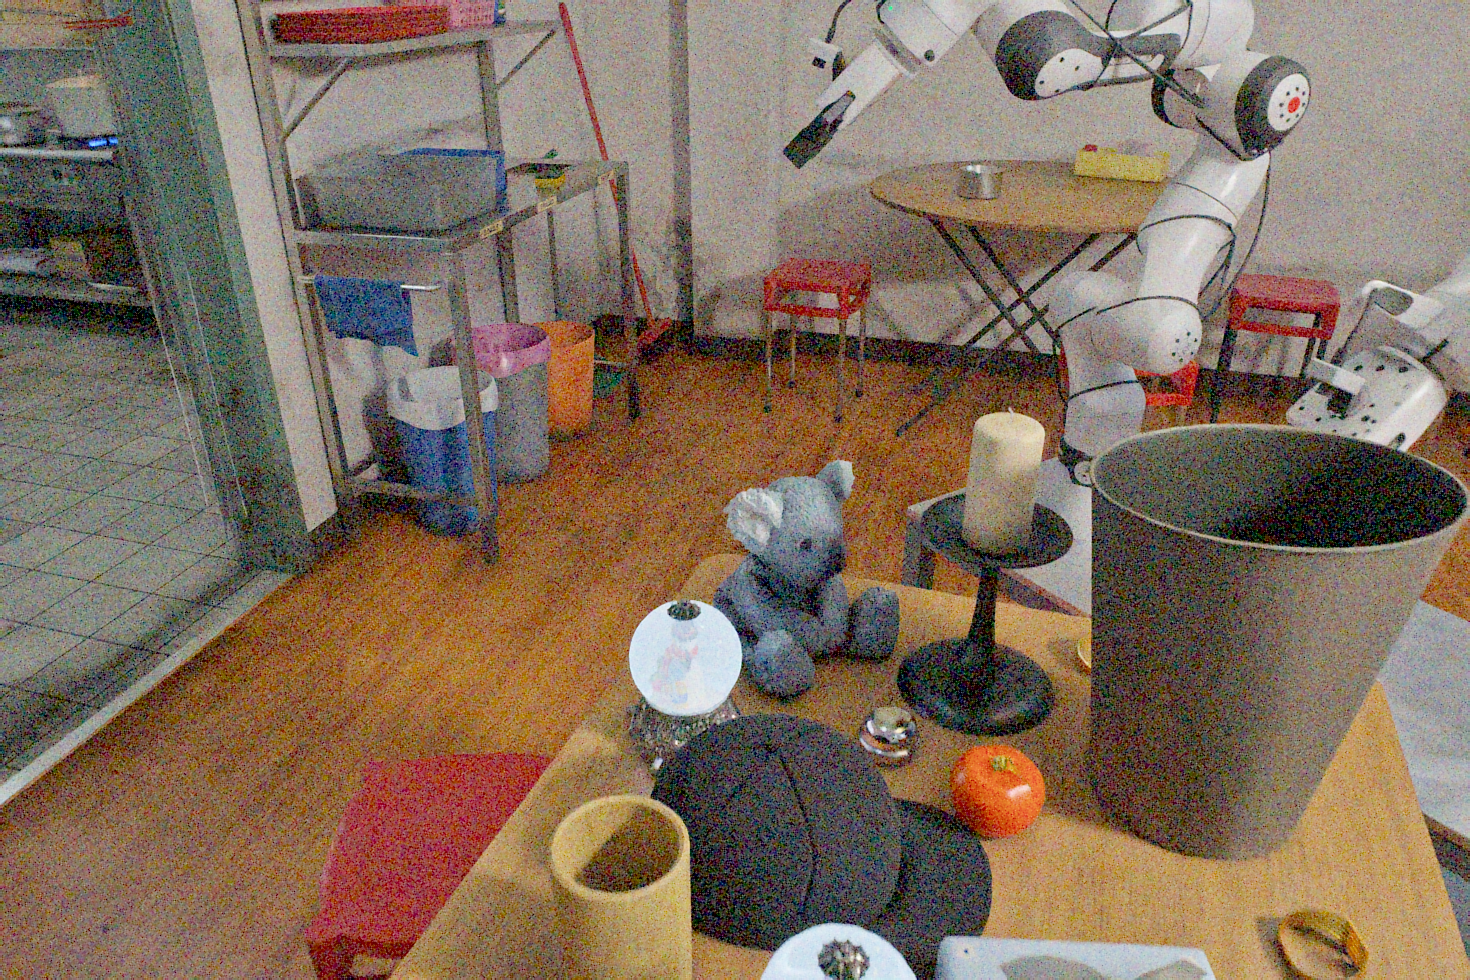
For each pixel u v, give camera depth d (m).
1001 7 1.162
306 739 2.085
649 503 2.973
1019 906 0.777
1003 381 3.787
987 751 0.841
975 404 3.596
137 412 3.647
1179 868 0.807
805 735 0.780
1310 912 0.748
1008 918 0.768
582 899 0.633
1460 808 1.089
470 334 2.410
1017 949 0.670
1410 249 3.285
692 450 3.289
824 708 0.988
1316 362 0.955
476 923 0.771
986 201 2.909
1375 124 3.161
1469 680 1.281
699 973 0.730
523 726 2.114
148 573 2.667
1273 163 3.294
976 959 0.664
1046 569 1.530
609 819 0.709
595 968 0.662
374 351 2.840
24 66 4.535
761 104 3.564
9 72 4.575
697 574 1.207
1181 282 1.416
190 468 3.227
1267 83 1.290
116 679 2.268
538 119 3.541
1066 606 1.459
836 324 4.003
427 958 0.744
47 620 2.479
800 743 0.768
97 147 4.046
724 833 0.719
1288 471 0.836
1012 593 1.550
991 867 0.812
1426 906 0.770
